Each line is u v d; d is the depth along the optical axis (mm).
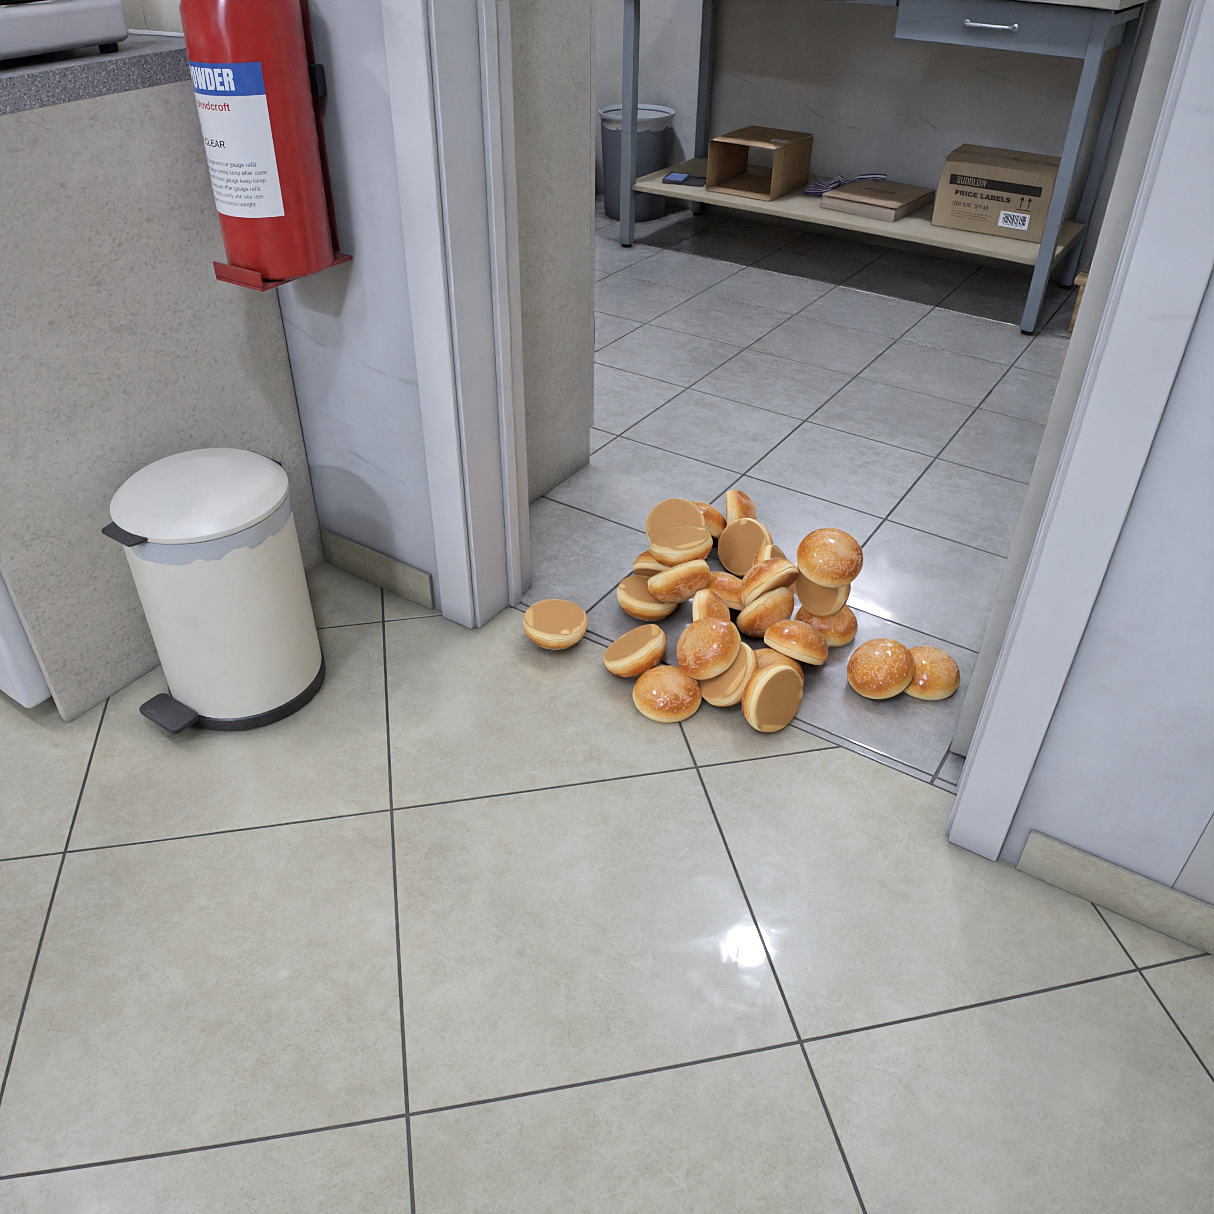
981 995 1183
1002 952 1231
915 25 2664
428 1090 1085
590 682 1641
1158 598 1050
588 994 1184
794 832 1389
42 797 1421
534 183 1744
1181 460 968
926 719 1576
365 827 1388
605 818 1407
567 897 1297
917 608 1814
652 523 1830
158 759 1487
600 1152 1033
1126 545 1042
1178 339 904
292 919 1263
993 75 3117
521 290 1820
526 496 1736
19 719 1552
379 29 1242
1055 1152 1030
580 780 1465
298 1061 1109
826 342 2840
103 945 1225
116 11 1274
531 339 1898
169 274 1431
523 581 1824
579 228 1903
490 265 1443
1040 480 1219
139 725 1546
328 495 1813
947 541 1998
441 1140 1040
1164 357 919
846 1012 1166
